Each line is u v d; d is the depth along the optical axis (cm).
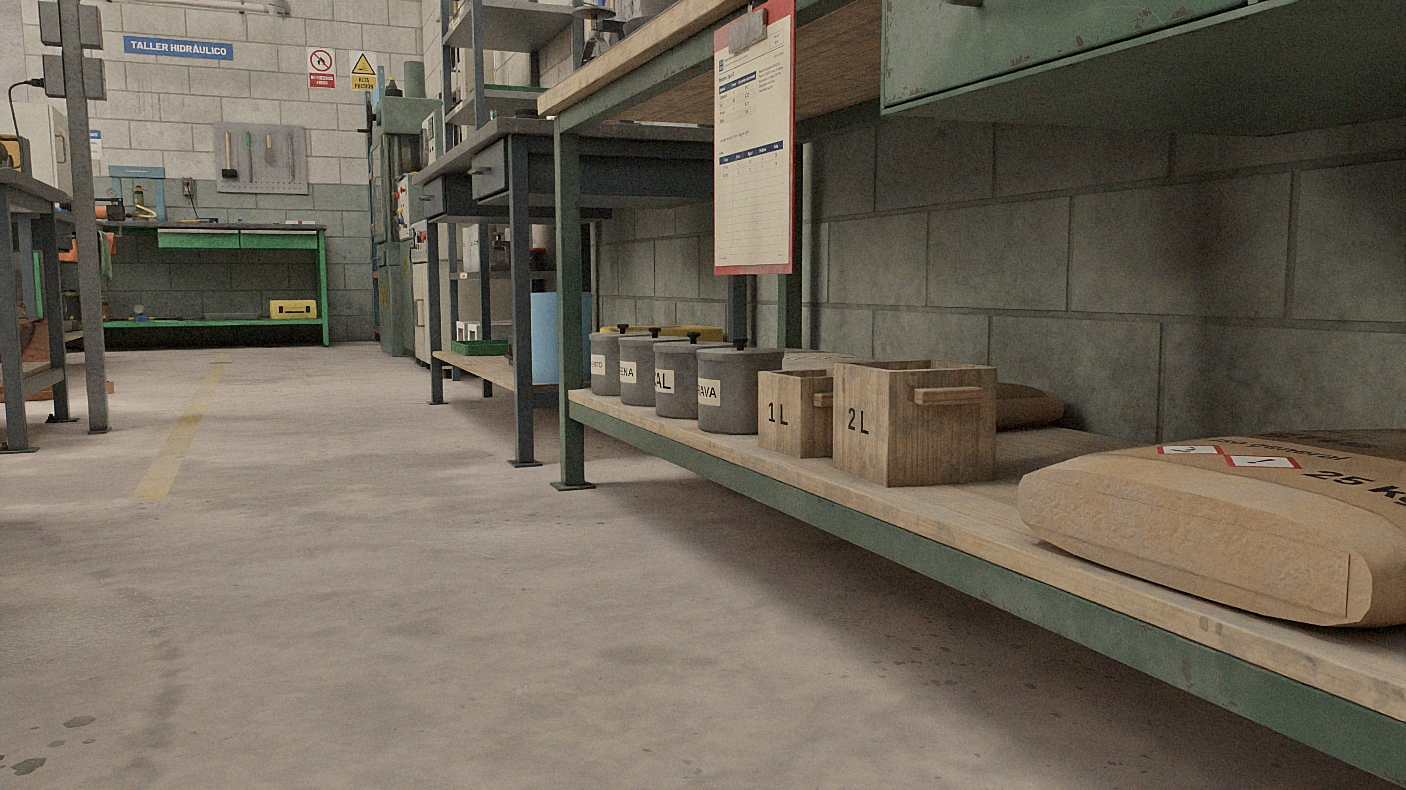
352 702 116.8
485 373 302.8
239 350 720.8
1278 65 85.6
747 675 123.9
